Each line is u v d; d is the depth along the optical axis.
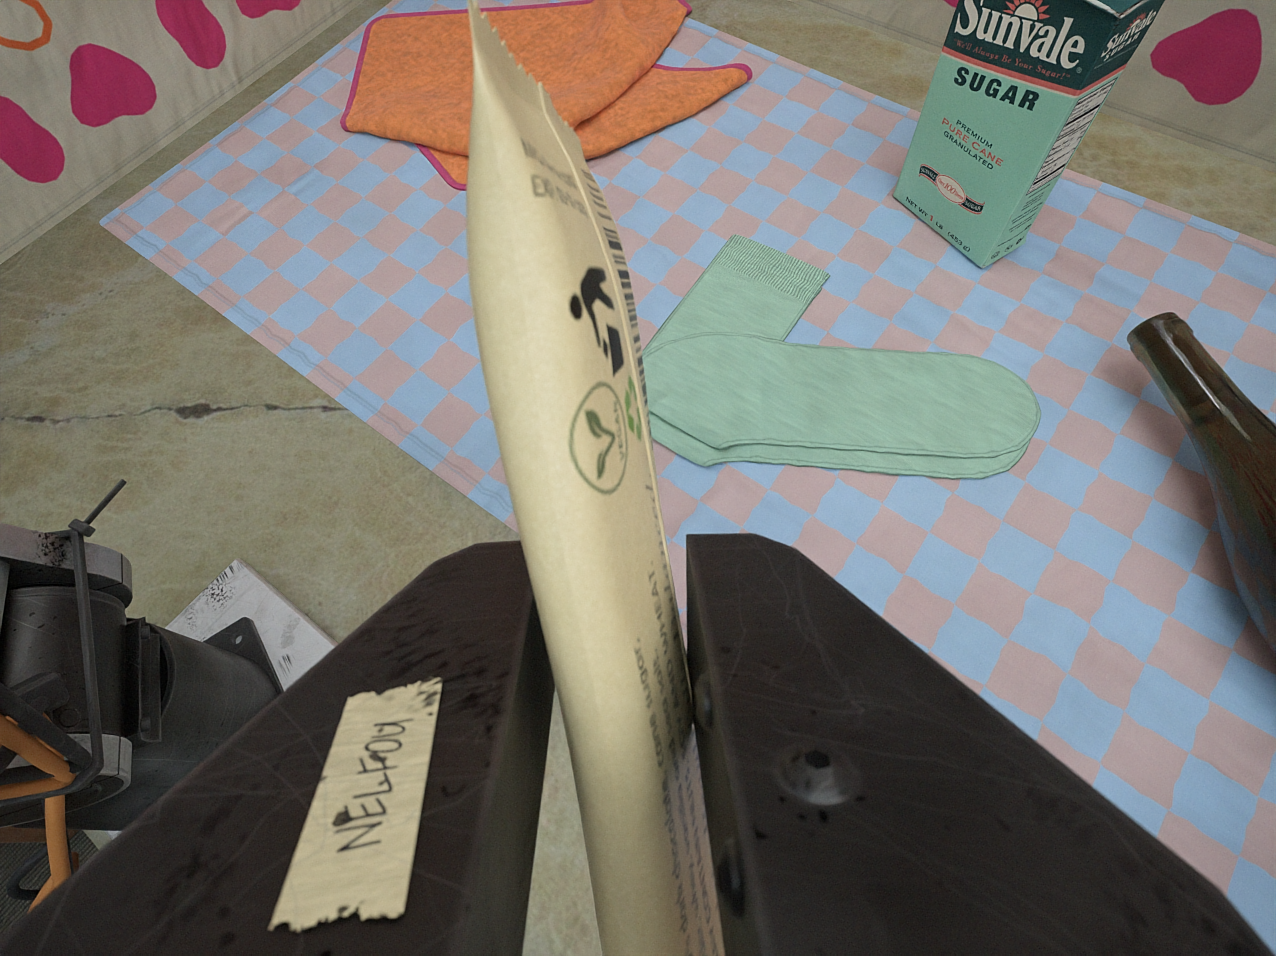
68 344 0.540
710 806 0.085
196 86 0.626
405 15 0.685
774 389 0.475
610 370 0.086
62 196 0.590
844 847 0.058
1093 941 0.051
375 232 0.568
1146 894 0.054
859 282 0.514
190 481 0.481
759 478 0.453
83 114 0.572
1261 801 0.358
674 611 0.104
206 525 0.466
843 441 0.455
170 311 0.548
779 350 0.487
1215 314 0.482
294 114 0.637
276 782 0.067
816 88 0.606
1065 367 0.472
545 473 0.080
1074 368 0.472
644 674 0.088
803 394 0.472
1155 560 0.413
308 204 0.587
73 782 0.247
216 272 0.561
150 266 0.569
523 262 0.075
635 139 0.586
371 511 0.462
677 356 0.487
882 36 0.630
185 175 0.611
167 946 0.053
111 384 0.521
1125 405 0.457
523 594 0.094
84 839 1.111
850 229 0.536
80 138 0.579
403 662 0.082
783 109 0.598
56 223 0.596
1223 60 0.502
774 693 0.075
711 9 0.663
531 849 0.085
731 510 0.444
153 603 0.445
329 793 0.065
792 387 0.475
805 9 0.653
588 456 0.081
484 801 0.063
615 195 0.568
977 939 0.051
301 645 0.412
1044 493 0.435
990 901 0.054
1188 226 0.515
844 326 0.499
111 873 0.059
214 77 0.633
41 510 0.479
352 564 0.447
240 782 0.067
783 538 0.431
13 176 0.558
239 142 0.625
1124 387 0.463
